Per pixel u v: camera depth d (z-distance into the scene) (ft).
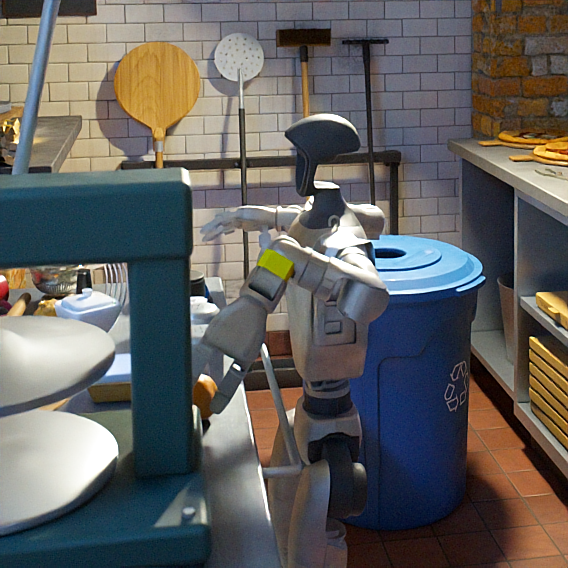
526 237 10.786
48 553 3.604
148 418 4.029
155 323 4.006
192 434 4.083
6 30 12.962
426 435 9.348
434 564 8.869
